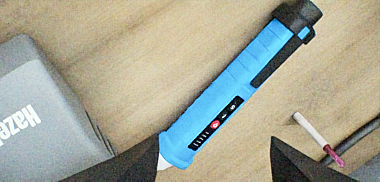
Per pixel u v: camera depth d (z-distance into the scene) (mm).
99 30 272
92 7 262
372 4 355
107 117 311
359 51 380
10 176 235
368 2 352
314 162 190
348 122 430
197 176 384
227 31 312
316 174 177
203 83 329
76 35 268
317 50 358
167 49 300
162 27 289
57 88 238
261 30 324
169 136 329
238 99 318
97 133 271
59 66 275
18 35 249
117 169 179
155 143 219
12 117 233
